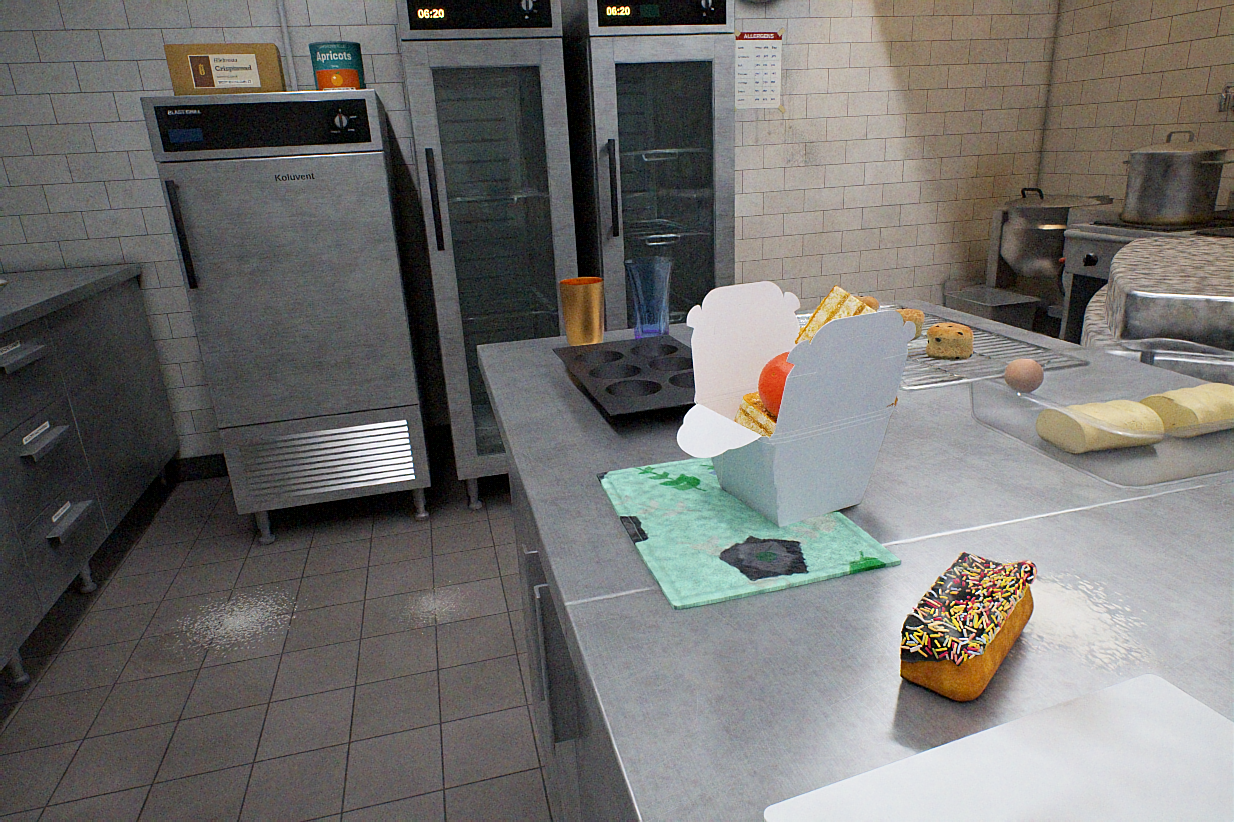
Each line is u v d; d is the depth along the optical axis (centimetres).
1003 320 319.5
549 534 69.5
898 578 59.8
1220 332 114.9
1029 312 321.4
